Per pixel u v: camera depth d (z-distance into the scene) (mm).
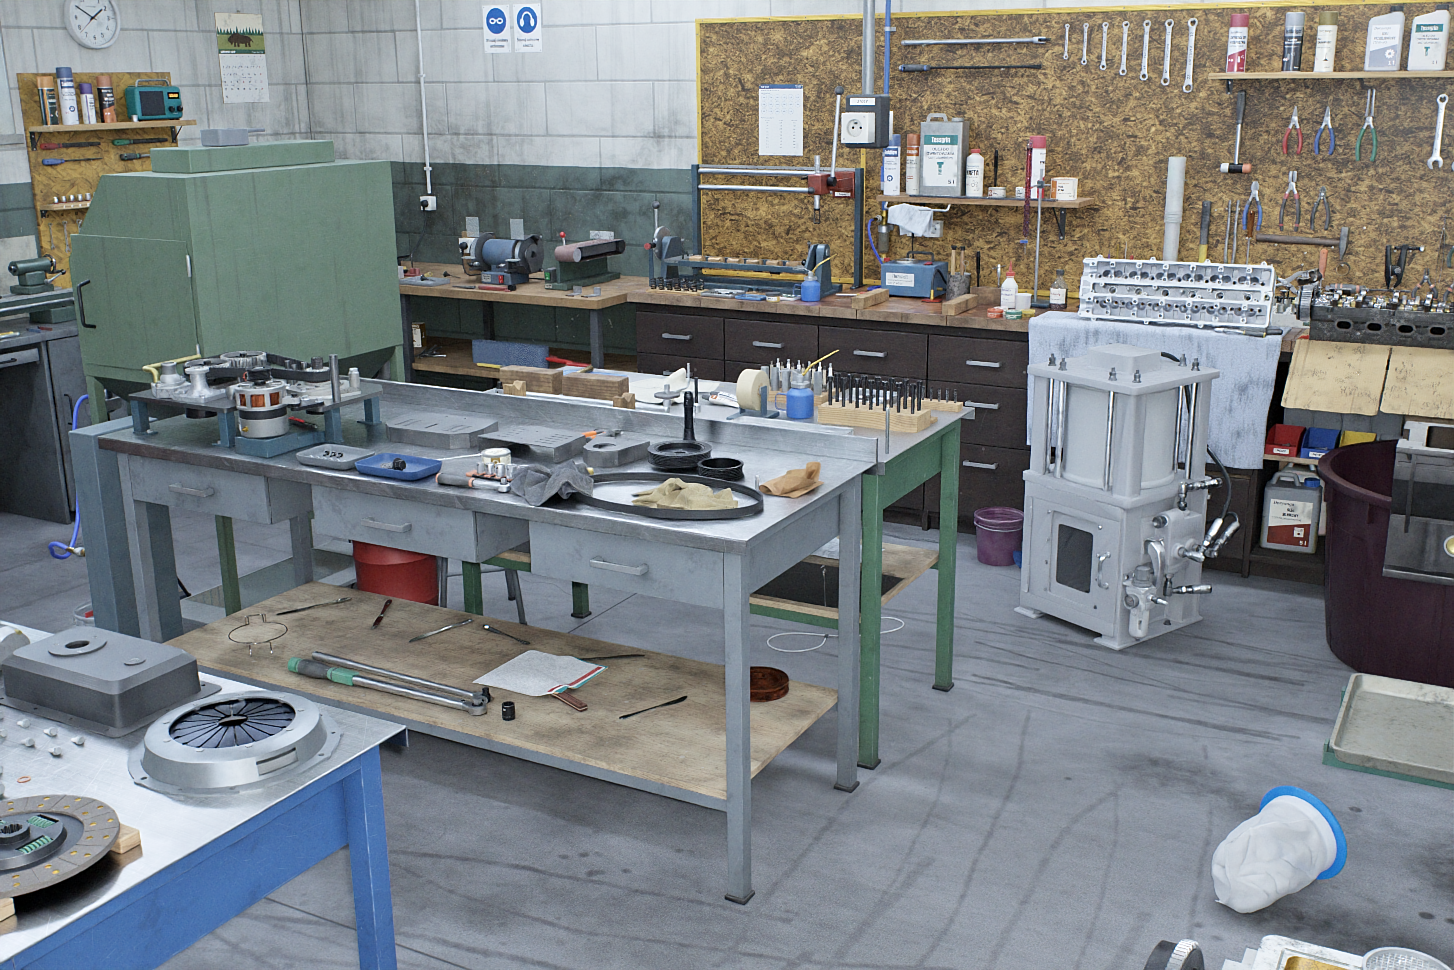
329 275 4636
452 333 7439
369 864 2137
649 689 3674
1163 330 5059
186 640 4027
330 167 4583
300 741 2007
